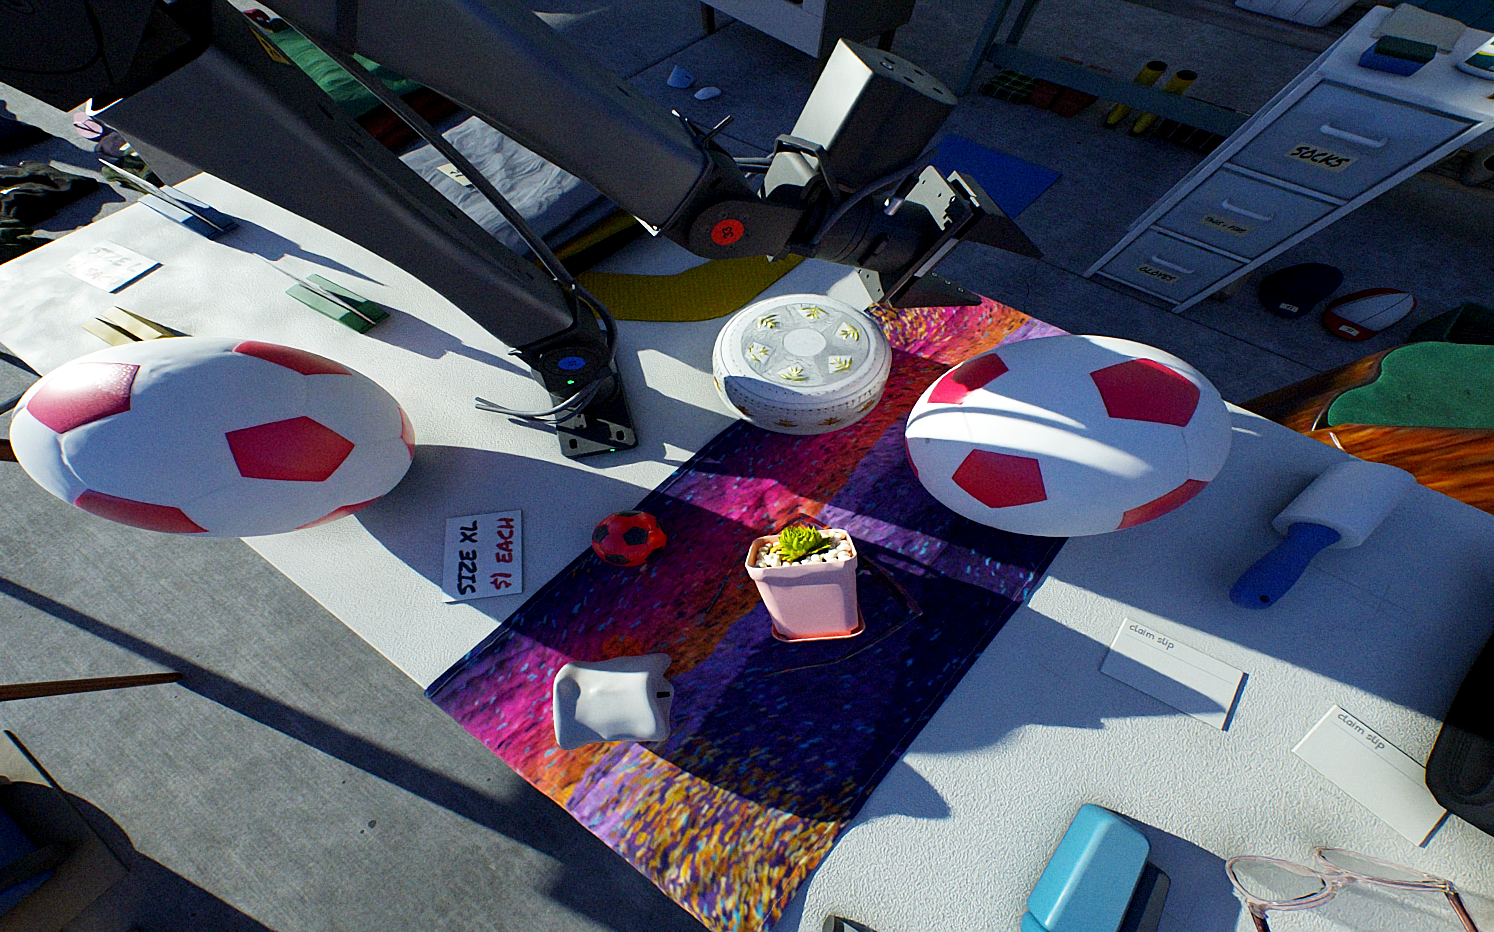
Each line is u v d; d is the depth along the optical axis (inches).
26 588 43.19
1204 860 12.86
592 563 16.04
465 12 5.84
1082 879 11.92
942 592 15.63
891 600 15.54
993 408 11.16
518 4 6.93
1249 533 16.48
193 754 37.99
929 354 19.45
